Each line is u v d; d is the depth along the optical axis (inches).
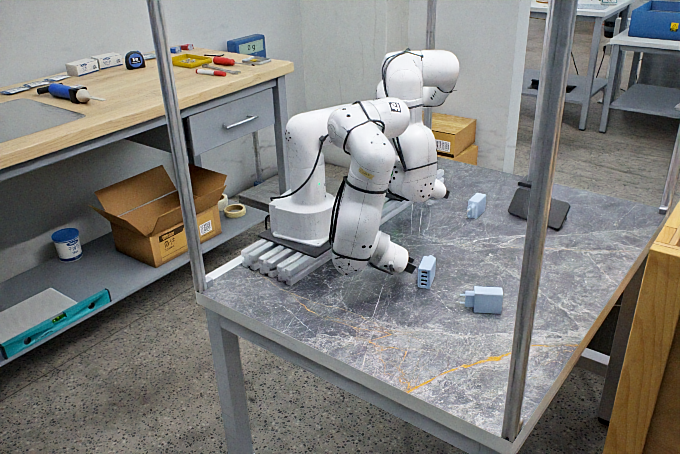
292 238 56.79
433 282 53.46
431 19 71.05
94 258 101.86
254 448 74.92
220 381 57.75
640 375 40.87
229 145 133.46
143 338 94.40
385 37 129.80
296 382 84.86
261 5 130.36
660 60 180.89
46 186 102.56
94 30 102.20
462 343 46.15
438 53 54.55
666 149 155.21
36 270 99.06
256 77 94.23
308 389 83.59
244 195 131.10
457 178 72.62
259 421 78.75
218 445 75.49
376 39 131.29
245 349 91.38
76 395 83.90
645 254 61.66
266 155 143.73
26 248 102.57
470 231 61.25
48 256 106.13
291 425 77.99
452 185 70.93
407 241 59.87
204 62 99.84
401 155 52.83
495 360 44.38
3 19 90.55
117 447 75.69
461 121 131.30
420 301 51.04
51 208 104.28
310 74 145.79
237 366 57.30
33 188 100.86
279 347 49.68
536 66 231.12
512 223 62.46
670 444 42.44
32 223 102.28
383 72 55.04
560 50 26.97
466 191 69.41
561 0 26.24
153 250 97.14
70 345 93.43
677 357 39.69
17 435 77.88
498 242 59.18
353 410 79.94
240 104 95.43
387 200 64.49
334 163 152.30
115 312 100.59
